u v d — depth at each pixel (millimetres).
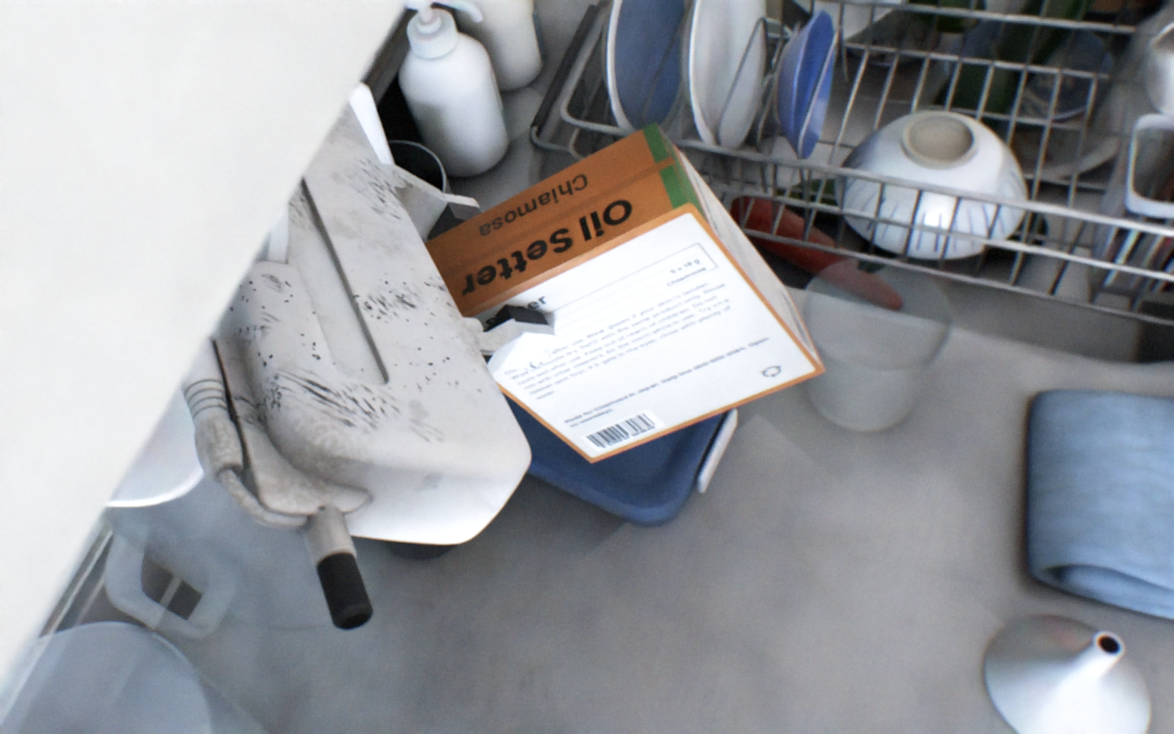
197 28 85
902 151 718
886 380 652
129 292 85
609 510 648
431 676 634
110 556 658
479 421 287
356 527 280
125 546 662
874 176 667
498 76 865
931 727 544
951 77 853
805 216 731
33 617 84
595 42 804
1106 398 589
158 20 80
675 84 851
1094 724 504
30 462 79
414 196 394
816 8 1006
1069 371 622
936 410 633
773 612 597
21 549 81
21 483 79
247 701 659
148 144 83
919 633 569
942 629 567
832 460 635
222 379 281
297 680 657
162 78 82
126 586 672
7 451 77
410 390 286
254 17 91
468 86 765
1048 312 825
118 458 89
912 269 723
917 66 991
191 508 717
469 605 651
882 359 660
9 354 75
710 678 588
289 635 675
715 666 590
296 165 102
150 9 79
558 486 667
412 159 740
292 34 96
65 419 82
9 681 620
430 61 762
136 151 82
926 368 649
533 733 599
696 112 739
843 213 708
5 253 73
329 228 332
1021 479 597
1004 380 631
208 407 271
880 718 553
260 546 717
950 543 590
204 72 87
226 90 90
